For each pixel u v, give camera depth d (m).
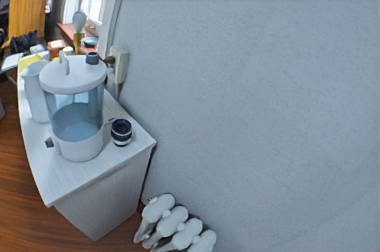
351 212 0.203
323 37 0.183
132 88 0.537
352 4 0.114
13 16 0.549
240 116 0.340
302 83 0.239
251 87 0.304
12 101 1.063
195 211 0.572
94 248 0.659
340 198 0.231
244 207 0.418
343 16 0.139
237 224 0.461
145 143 0.477
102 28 0.513
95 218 0.504
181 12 0.329
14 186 0.621
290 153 0.294
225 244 0.546
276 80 0.268
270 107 0.293
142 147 0.463
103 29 0.510
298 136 0.273
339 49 0.171
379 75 0.127
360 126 0.180
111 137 0.418
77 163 0.343
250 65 0.289
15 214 0.499
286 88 0.261
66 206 0.313
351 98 0.183
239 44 0.285
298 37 0.213
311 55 0.210
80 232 0.693
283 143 0.298
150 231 0.772
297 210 0.314
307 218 0.299
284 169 0.312
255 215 0.403
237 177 0.399
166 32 0.375
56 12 1.024
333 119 0.218
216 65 0.332
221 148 0.400
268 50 0.256
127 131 0.411
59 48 0.605
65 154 0.317
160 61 0.421
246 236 0.456
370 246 0.108
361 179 0.190
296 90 0.250
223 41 0.302
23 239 0.424
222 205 0.470
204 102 0.384
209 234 0.428
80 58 0.286
